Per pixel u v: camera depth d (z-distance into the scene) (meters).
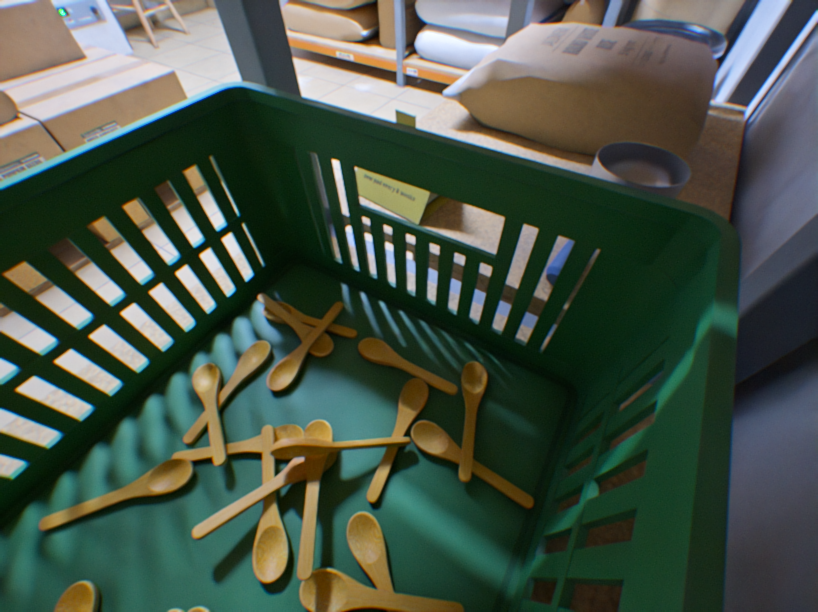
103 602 0.194
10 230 0.170
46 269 0.189
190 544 0.210
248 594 0.196
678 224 0.151
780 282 0.186
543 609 0.147
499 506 0.221
